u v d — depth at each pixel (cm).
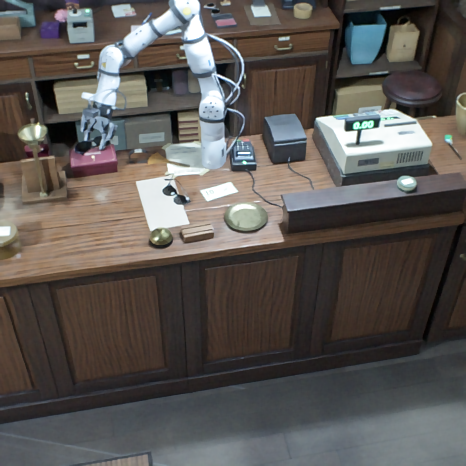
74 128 452.8
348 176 279.6
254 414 317.8
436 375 334.6
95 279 264.7
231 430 311.9
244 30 386.9
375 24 434.5
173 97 425.0
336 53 415.6
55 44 372.6
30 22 383.2
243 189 287.7
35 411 310.6
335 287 298.8
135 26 387.6
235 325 301.1
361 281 298.3
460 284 315.5
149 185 288.4
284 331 311.0
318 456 303.6
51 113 410.9
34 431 309.9
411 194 267.3
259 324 304.0
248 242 265.8
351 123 269.0
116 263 256.8
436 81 397.8
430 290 312.1
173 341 299.3
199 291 281.2
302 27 391.9
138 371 310.4
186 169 296.3
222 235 268.2
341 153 278.4
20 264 255.7
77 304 272.3
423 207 274.7
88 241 264.7
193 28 260.1
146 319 286.6
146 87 409.3
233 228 271.1
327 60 413.0
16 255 258.9
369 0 406.5
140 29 253.7
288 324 308.2
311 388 328.2
